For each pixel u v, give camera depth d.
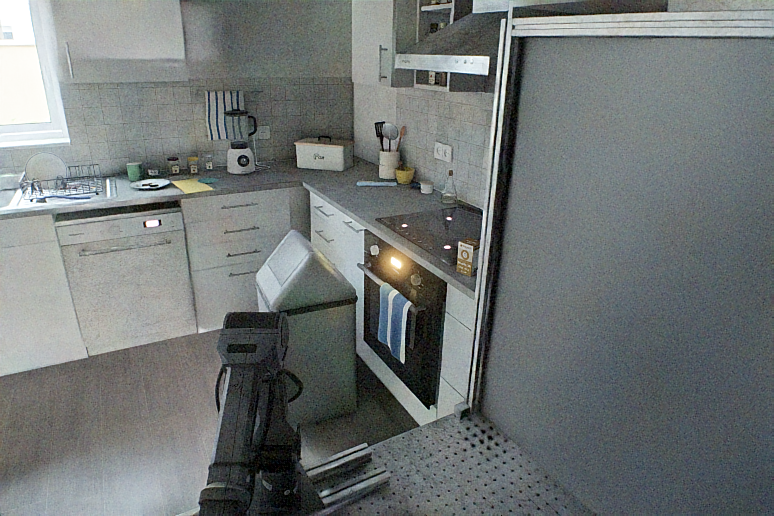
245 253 2.868
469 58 1.633
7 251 2.314
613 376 0.857
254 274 2.987
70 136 2.758
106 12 2.380
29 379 2.527
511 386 1.100
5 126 2.733
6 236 2.291
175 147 3.054
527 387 1.055
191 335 2.985
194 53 2.927
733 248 0.650
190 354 2.798
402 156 3.044
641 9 1.398
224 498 0.529
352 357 2.246
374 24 2.438
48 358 2.633
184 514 0.888
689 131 0.673
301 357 2.130
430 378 1.937
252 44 3.067
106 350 2.780
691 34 0.619
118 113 2.837
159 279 2.709
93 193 2.575
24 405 2.338
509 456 1.086
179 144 3.059
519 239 1.000
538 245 0.958
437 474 1.035
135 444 2.138
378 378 2.642
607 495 0.912
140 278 2.657
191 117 3.038
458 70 1.694
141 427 2.238
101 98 2.769
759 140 0.600
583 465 0.953
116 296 2.627
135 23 2.456
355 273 2.523
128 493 1.894
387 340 2.069
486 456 1.085
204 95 3.030
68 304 2.532
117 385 2.514
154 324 2.781
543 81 0.876
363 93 3.378
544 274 0.957
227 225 2.803
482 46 1.638
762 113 0.591
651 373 0.791
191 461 2.062
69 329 2.576
